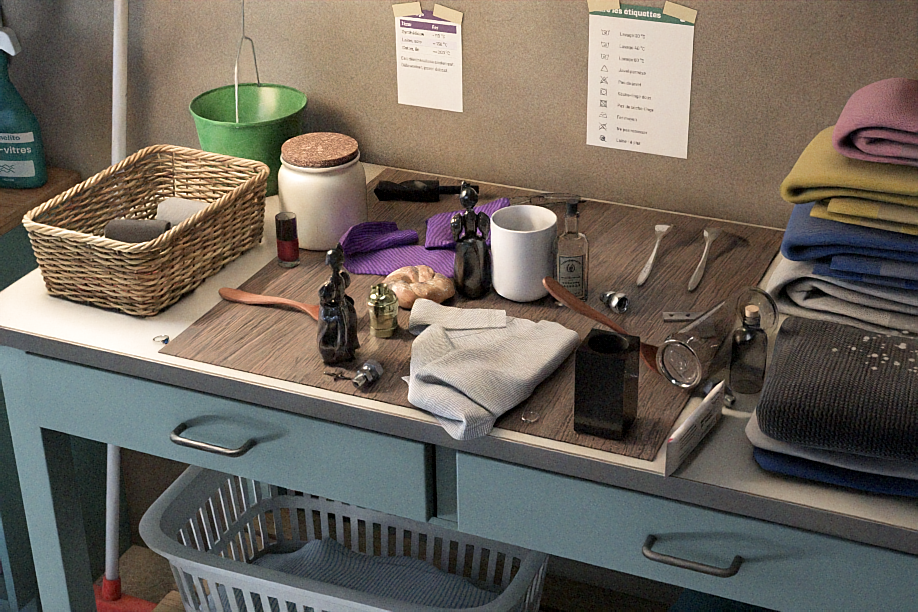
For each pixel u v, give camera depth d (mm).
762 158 2101
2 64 2463
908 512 1530
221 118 2314
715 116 2103
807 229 1847
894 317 1841
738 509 1576
